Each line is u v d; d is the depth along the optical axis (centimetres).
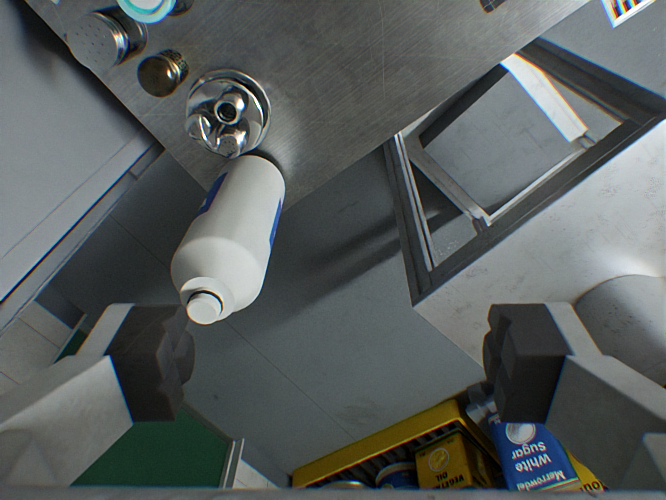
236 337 198.0
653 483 6.6
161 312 9.8
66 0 53.8
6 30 55.3
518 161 130.3
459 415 205.8
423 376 206.9
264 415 222.0
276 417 222.5
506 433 184.6
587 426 8.5
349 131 60.8
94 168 55.6
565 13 53.4
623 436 7.8
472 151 129.2
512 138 127.1
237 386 212.7
